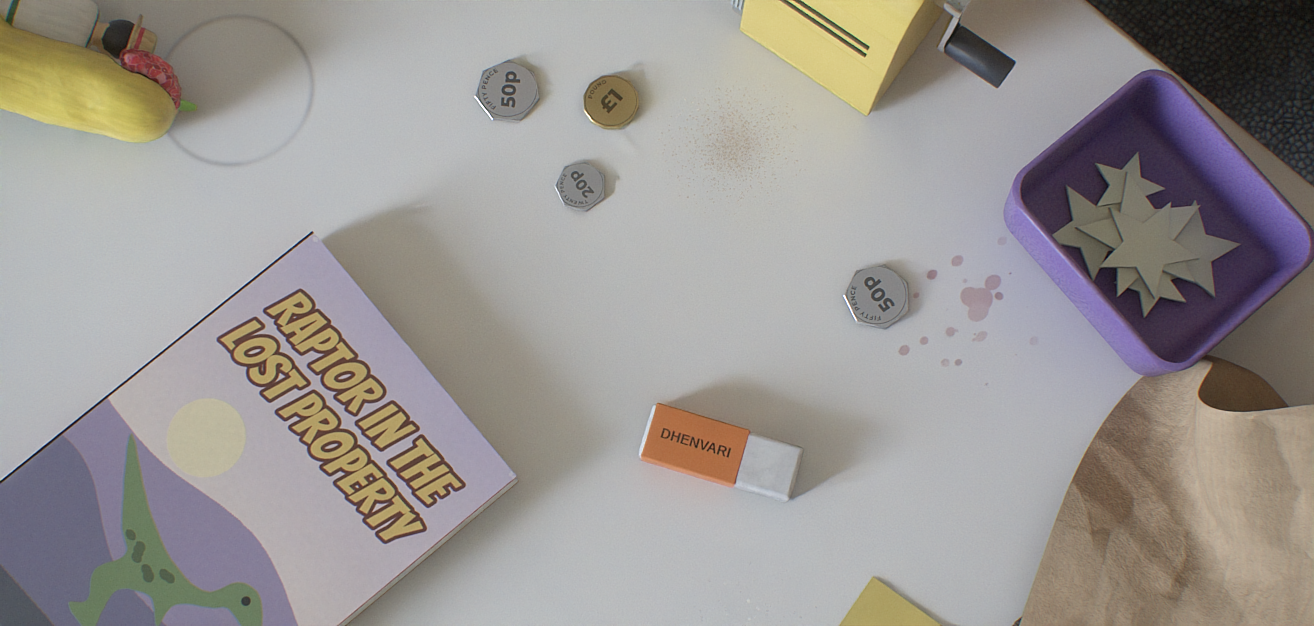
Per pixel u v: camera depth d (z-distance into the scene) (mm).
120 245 725
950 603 698
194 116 737
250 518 687
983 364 718
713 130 738
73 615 678
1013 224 712
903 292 722
